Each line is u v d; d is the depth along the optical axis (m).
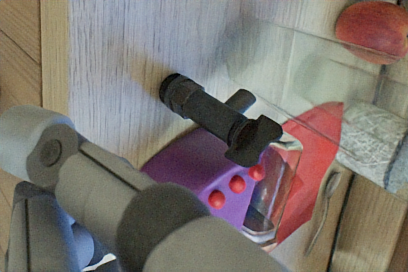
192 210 0.069
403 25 0.397
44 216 0.089
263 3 0.356
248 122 0.253
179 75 0.306
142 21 0.276
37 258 0.074
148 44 0.286
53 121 0.097
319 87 0.473
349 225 0.672
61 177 0.083
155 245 0.065
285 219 0.513
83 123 0.271
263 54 0.380
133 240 0.067
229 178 0.304
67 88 0.256
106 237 0.073
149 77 0.296
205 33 0.320
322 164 0.519
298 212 0.533
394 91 0.585
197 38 0.316
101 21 0.255
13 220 0.092
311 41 0.429
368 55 0.415
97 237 0.076
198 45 0.319
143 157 0.318
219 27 0.328
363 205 0.648
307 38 0.422
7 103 0.388
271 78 0.401
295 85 0.436
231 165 0.304
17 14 0.329
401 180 0.475
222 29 0.332
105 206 0.074
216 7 0.319
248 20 0.350
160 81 0.304
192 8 0.303
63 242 0.081
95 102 0.272
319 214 0.597
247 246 0.061
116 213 0.073
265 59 0.384
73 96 0.259
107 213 0.074
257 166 0.316
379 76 0.578
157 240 0.065
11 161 0.095
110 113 0.283
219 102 0.275
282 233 0.521
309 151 0.497
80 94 0.262
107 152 0.085
